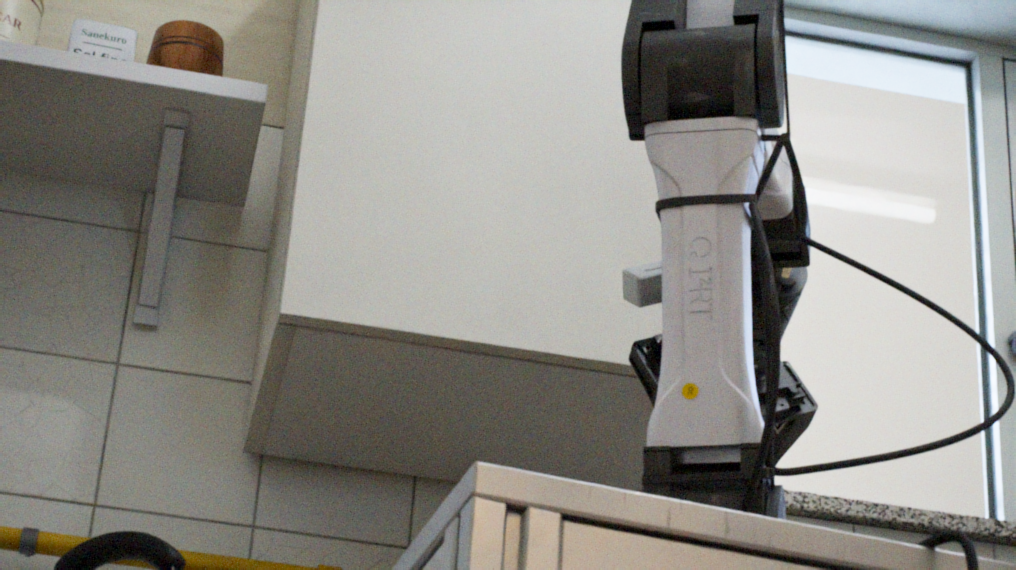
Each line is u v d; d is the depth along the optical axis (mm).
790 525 967
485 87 2056
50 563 2069
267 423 2090
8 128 2169
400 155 2002
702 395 1247
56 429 2132
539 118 2052
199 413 2171
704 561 948
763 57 1294
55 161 2217
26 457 2113
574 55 2095
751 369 1280
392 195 1980
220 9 2399
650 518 947
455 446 2111
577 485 943
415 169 1998
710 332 1257
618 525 945
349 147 1995
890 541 980
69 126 2160
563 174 2029
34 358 2162
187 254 2251
